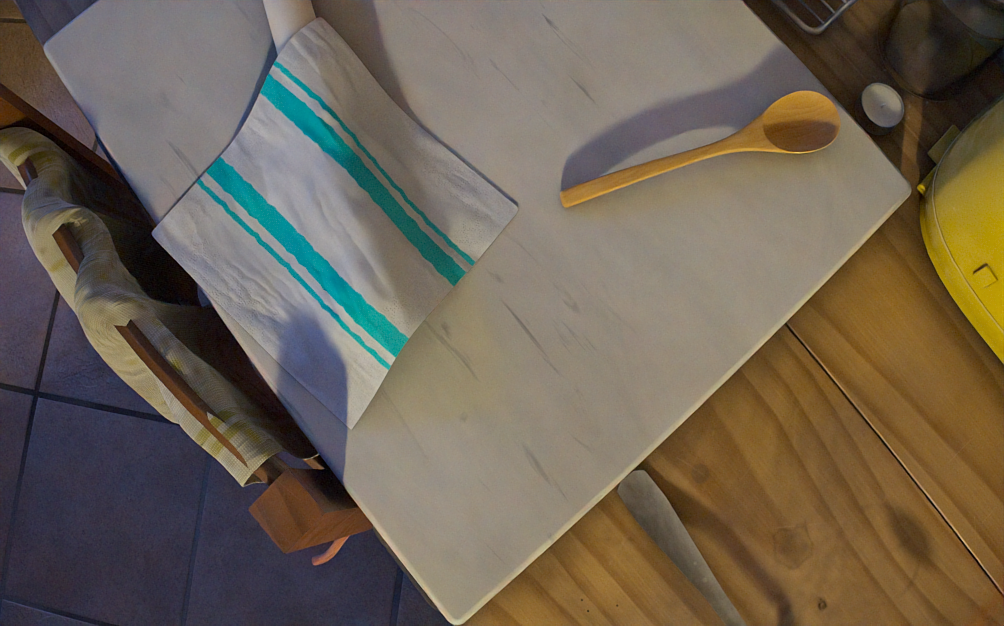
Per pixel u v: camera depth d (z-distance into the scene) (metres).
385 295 0.581
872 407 0.636
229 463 0.586
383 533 0.580
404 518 0.581
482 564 0.575
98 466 1.374
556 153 0.646
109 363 0.663
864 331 0.650
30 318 1.431
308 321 0.603
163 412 0.813
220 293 0.614
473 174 0.640
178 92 0.653
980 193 0.570
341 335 0.592
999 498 0.620
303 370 0.601
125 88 0.654
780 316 0.620
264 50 0.663
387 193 0.613
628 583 0.603
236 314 0.611
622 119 0.654
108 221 0.652
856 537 0.612
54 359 1.415
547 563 0.605
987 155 0.562
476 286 0.621
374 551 1.355
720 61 0.669
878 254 0.665
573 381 0.606
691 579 0.592
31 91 1.536
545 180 0.641
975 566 0.607
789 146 0.644
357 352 0.588
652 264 0.627
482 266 0.624
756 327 0.618
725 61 0.669
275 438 0.630
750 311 0.621
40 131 0.671
